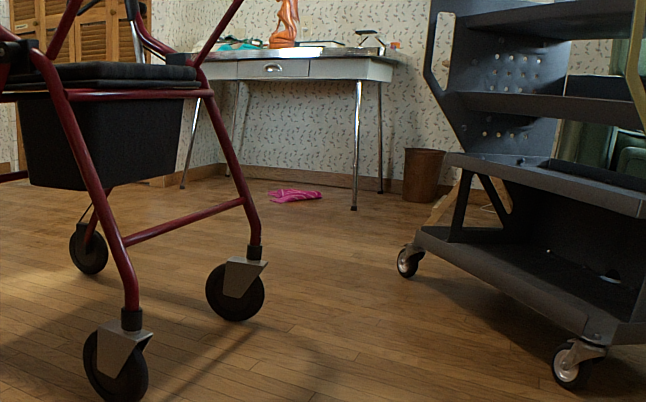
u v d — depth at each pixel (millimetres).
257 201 2677
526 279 1172
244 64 2589
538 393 933
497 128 1331
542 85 1274
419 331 1207
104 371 927
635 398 889
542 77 1266
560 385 953
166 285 1542
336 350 1133
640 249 1067
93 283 1575
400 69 2658
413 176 2600
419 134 2705
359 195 2821
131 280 834
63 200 2807
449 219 2286
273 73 2511
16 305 1429
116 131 954
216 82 3287
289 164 3241
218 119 1148
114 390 934
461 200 1417
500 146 1349
